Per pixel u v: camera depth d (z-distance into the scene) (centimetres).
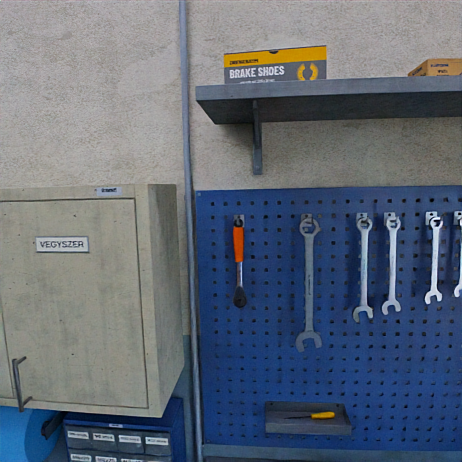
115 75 95.7
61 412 103.9
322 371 98.5
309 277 89.3
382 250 92.5
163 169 97.7
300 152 93.4
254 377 100.8
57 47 96.2
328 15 88.2
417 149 90.2
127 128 97.2
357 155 92.0
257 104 71.1
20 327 80.7
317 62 69.2
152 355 78.1
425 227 90.6
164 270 85.0
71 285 77.9
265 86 65.3
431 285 89.0
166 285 86.6
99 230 75.5
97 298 77.6
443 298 92.4
